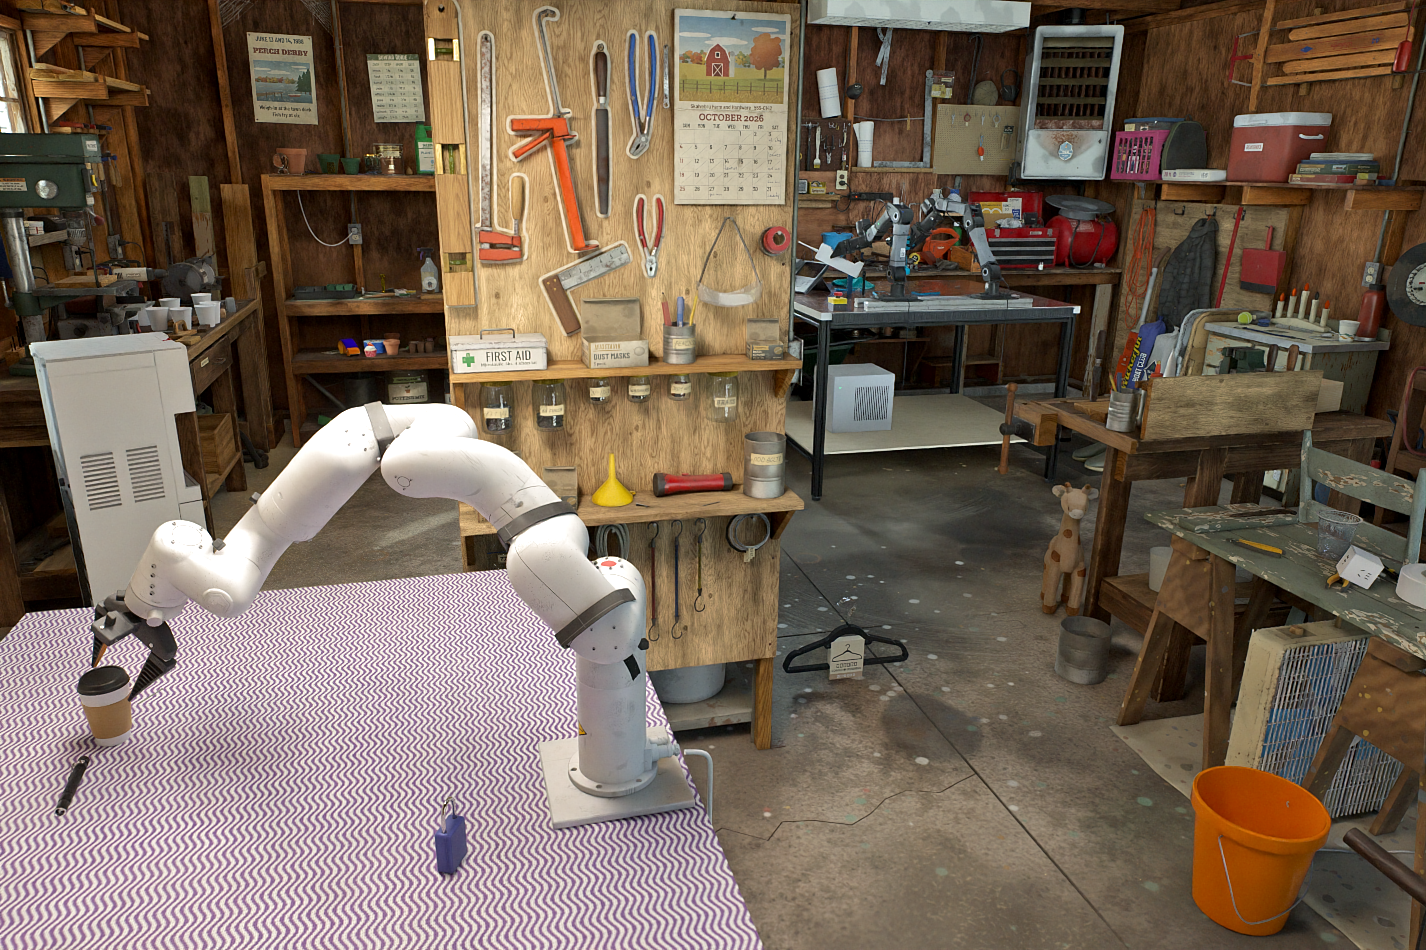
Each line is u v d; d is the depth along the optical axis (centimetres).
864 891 220.2
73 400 268.9
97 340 289.3
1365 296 455.3
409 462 115.9
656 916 112.3
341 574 384.4
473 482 118.2
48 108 414.6
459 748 143.8
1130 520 454.6
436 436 117.8
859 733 281.4
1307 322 491.0
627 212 217.4
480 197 208.7
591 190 214.1
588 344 212.7
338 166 561.7
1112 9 576.7
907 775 262.3
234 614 130.4
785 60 215.2
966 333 621.6
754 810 247.3
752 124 217.5
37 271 421.7
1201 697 303.0
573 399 227.1
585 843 124.2
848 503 472.4
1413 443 407.1
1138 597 310.8
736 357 229.2
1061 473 523.0
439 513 452.0
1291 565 228.9
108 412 275.0
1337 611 207.2
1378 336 462.1
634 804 129.9
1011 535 434.1
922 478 511.7
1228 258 530.7
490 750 143.5
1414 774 230.9
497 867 119.7
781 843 235.4
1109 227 640.5
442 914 112.2
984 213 639.8
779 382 235.4
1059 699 300.7
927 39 625.0
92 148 328.0
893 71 625.7
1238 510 259.9
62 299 336.5
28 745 143.2
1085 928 210.3
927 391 686.5
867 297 499.4
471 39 199.2
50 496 400.7
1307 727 231.5
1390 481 242.0
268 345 581.1
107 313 363.0
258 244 563.4
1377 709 202.0
